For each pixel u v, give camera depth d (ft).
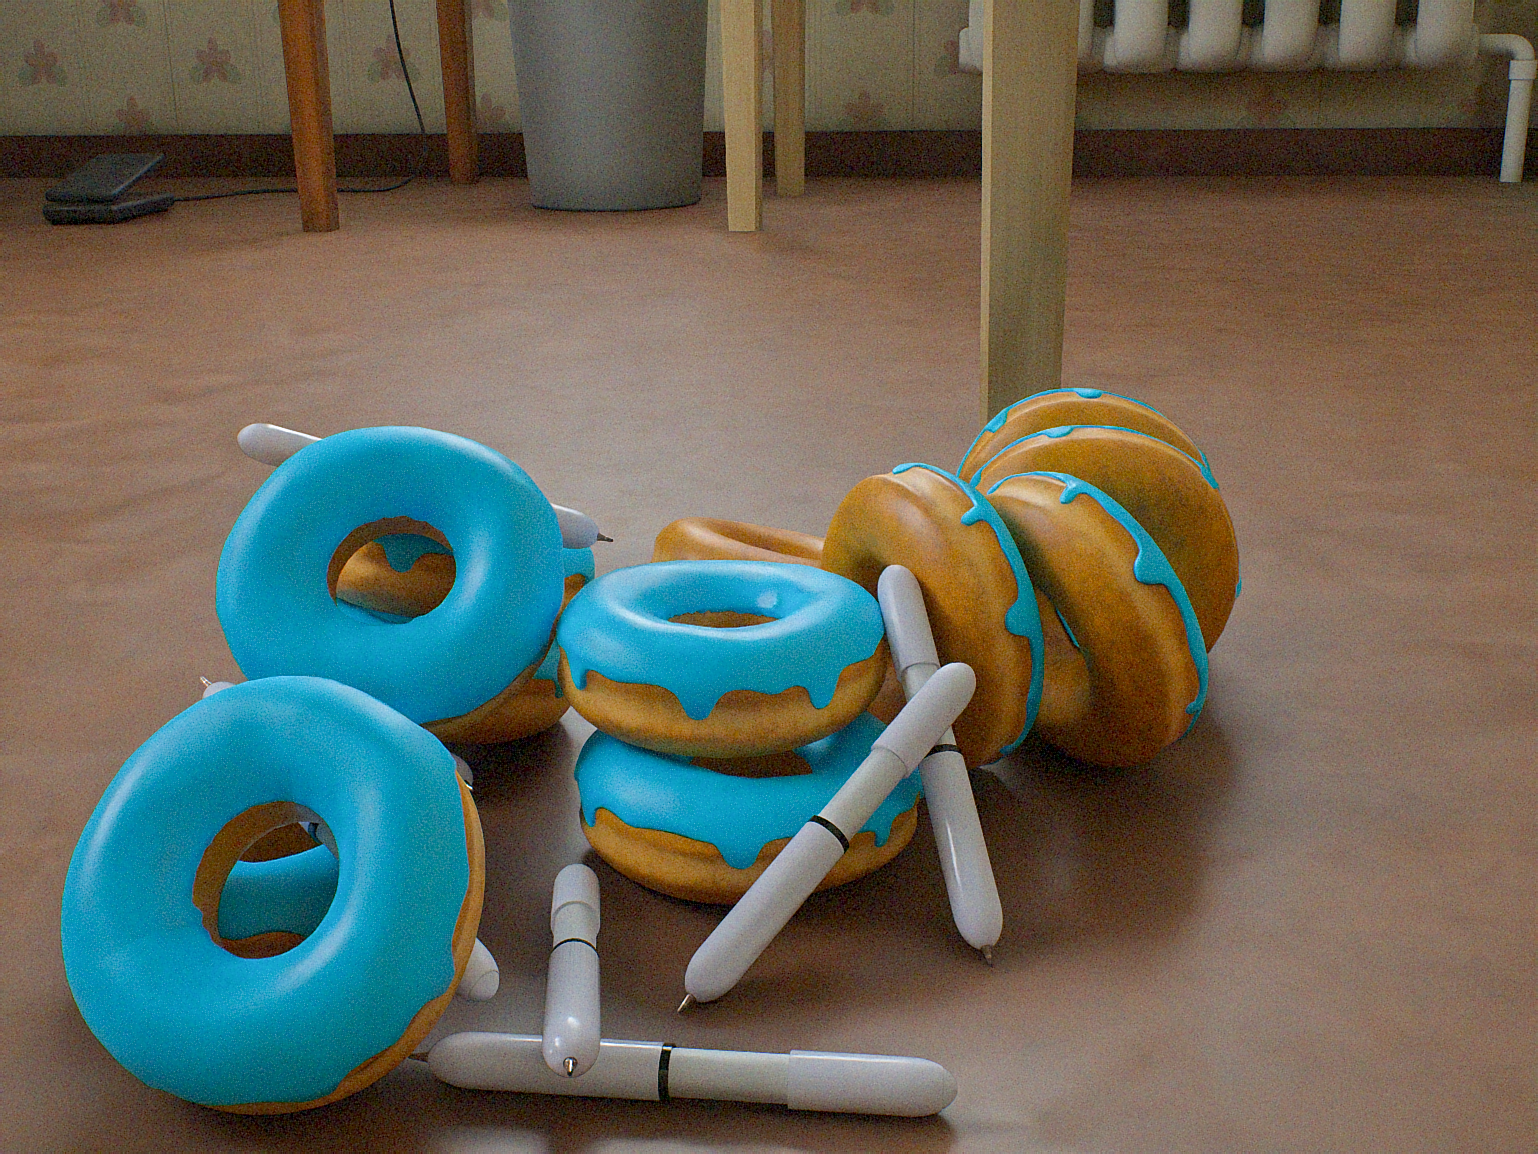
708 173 8.005
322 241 6.019
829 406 3.459
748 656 1.525
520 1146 1.235
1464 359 3.798
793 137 7.105
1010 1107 1.269
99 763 1.875
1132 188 7.235
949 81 7.773
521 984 1.439
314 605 1.630
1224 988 1.416
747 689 1.519
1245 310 4.425
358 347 4.138
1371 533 2.594
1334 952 1.467
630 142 6.634
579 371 3.827
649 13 6.494
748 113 5.973
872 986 1.428
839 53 7.808
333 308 4.678
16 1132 1.260
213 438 3.285
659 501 2.822
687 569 1.742
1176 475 1.882
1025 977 1.437
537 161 6.786
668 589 1.705
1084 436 1.904
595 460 3.081
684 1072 1.265
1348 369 3.717
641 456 3.103
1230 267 5.119
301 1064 1.207
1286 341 4.025
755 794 1.517
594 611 1.606
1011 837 1.676
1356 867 1.608
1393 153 7.534
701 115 6.868
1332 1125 1.243
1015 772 1.816
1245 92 7.600
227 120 8.326
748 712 1.529
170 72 8.298
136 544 2.641
